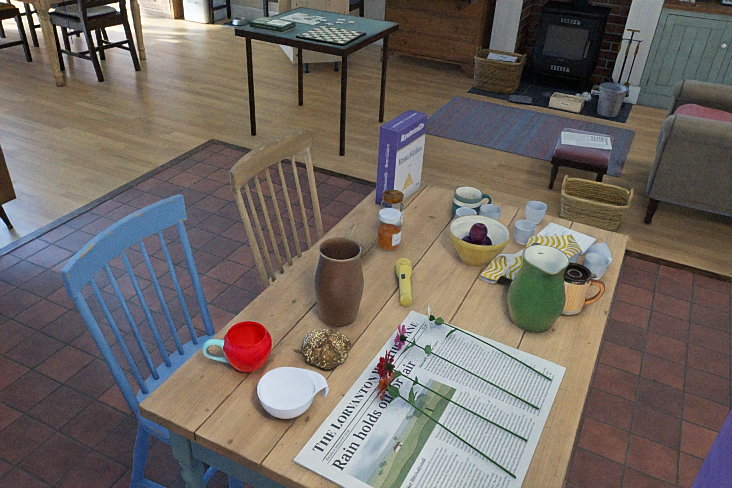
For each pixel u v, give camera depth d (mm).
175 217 1734
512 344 1488
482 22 5456
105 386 2317
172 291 2815
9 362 2402
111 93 4906
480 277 1713
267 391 1296
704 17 4755
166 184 3676
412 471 1167
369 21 4299
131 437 2128
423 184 2179
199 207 3466
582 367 1433
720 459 579
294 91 5156
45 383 2318
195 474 1423
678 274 3119
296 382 1319
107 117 4493
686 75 4992
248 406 1288
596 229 1968
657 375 2501
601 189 3585
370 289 1647
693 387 2455
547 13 5213
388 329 1513
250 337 1415
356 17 4380
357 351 1442
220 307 2734
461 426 1263
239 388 1329
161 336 2559
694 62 4926
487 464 1189
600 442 2202
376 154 4174
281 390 1314
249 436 1224
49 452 2065
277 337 1471
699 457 2170
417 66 5906
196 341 1860
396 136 1884
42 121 4373
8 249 3033
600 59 5572
